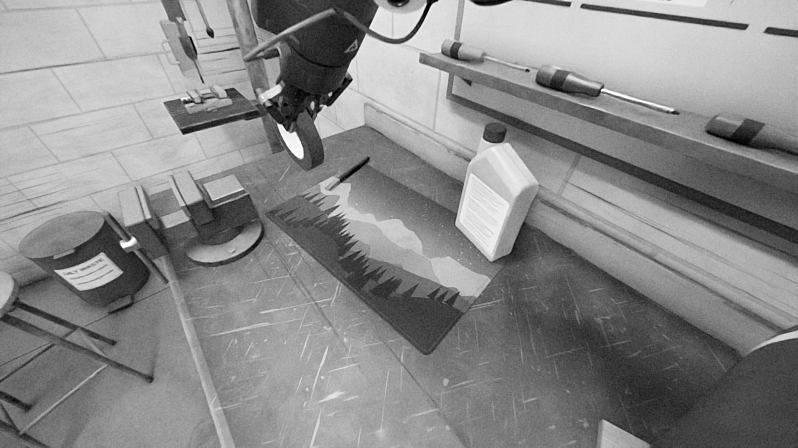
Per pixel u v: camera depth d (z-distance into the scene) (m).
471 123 0.765
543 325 0.546
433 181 0.874
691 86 0.413
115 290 1.519
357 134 1.083
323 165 0.929
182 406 1.226
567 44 0.506
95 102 1.421
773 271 0.446
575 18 0.482
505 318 0.556
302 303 0.573
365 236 0.702
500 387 0.469
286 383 0.468
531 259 0.662
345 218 0.747
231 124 1.855
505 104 0.642
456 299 0.581
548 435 0.423
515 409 0.447
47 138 1.385
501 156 0.538
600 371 0.489
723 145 0.353
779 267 0.439
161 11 1.395
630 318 0.559
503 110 0.652
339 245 0.680
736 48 0.369
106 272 1.451
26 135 1.338
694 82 0.409
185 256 0.654
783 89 0.355
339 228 0.721
